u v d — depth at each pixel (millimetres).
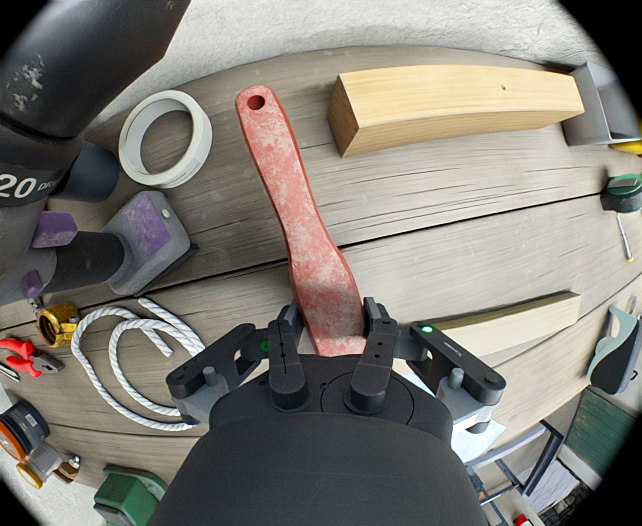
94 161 159
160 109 180
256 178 203
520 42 148
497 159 201
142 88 170
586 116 147
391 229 213
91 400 244
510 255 219
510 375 248
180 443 254
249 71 185
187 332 217
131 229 163
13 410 214
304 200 127
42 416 256
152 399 241
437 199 209
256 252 214
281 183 125
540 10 93
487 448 275
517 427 271
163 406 243
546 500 1955
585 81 126
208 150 195
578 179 203
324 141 199
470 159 202
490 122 156
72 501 296
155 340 218
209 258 214
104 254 131
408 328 117
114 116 186
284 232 133
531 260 221
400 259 218
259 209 208
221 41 147
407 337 109
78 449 267
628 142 152
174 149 196
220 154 199
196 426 248
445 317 229
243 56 175
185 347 220
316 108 193
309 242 130
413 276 221
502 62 179
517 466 1550
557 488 1898
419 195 208
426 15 136
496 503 1411
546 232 216
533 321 211
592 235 217
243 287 219
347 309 136
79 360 213
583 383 268
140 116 171
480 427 62
